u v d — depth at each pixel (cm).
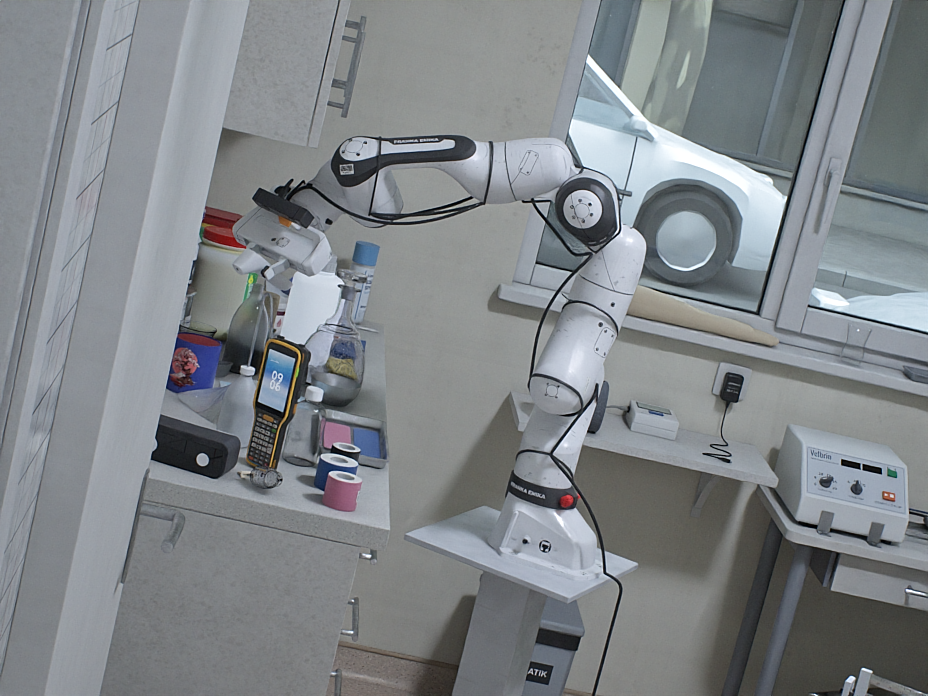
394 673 513.8
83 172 273.0
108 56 271.6
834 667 519.5
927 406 505.9
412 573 508.7
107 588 241.4
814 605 515.6
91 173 283.5
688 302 504.0
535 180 368.0
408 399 499.1
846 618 516.8
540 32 481.6
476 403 500.2
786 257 502.7
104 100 279.0
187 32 168.3
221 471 336.8
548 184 368.9
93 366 170.1
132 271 168.6
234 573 334.0
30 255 152.9
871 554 467.9
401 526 506.0
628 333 498.2
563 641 480.7
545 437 376.7
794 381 502.8
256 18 356.6
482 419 501.1
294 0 356.2
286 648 337.2
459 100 484.2
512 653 382.5
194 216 249.0
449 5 479.3
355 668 513.0
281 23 356.9
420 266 492.2
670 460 474.2
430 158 366.8
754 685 519.5
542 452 375.2
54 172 152.1
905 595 473.6
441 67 482.3
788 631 476.3
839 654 518.8
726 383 498.0
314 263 369.4
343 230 489.5
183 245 238.5
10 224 151.5
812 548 472.2
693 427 504.1
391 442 501.2
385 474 364.3
